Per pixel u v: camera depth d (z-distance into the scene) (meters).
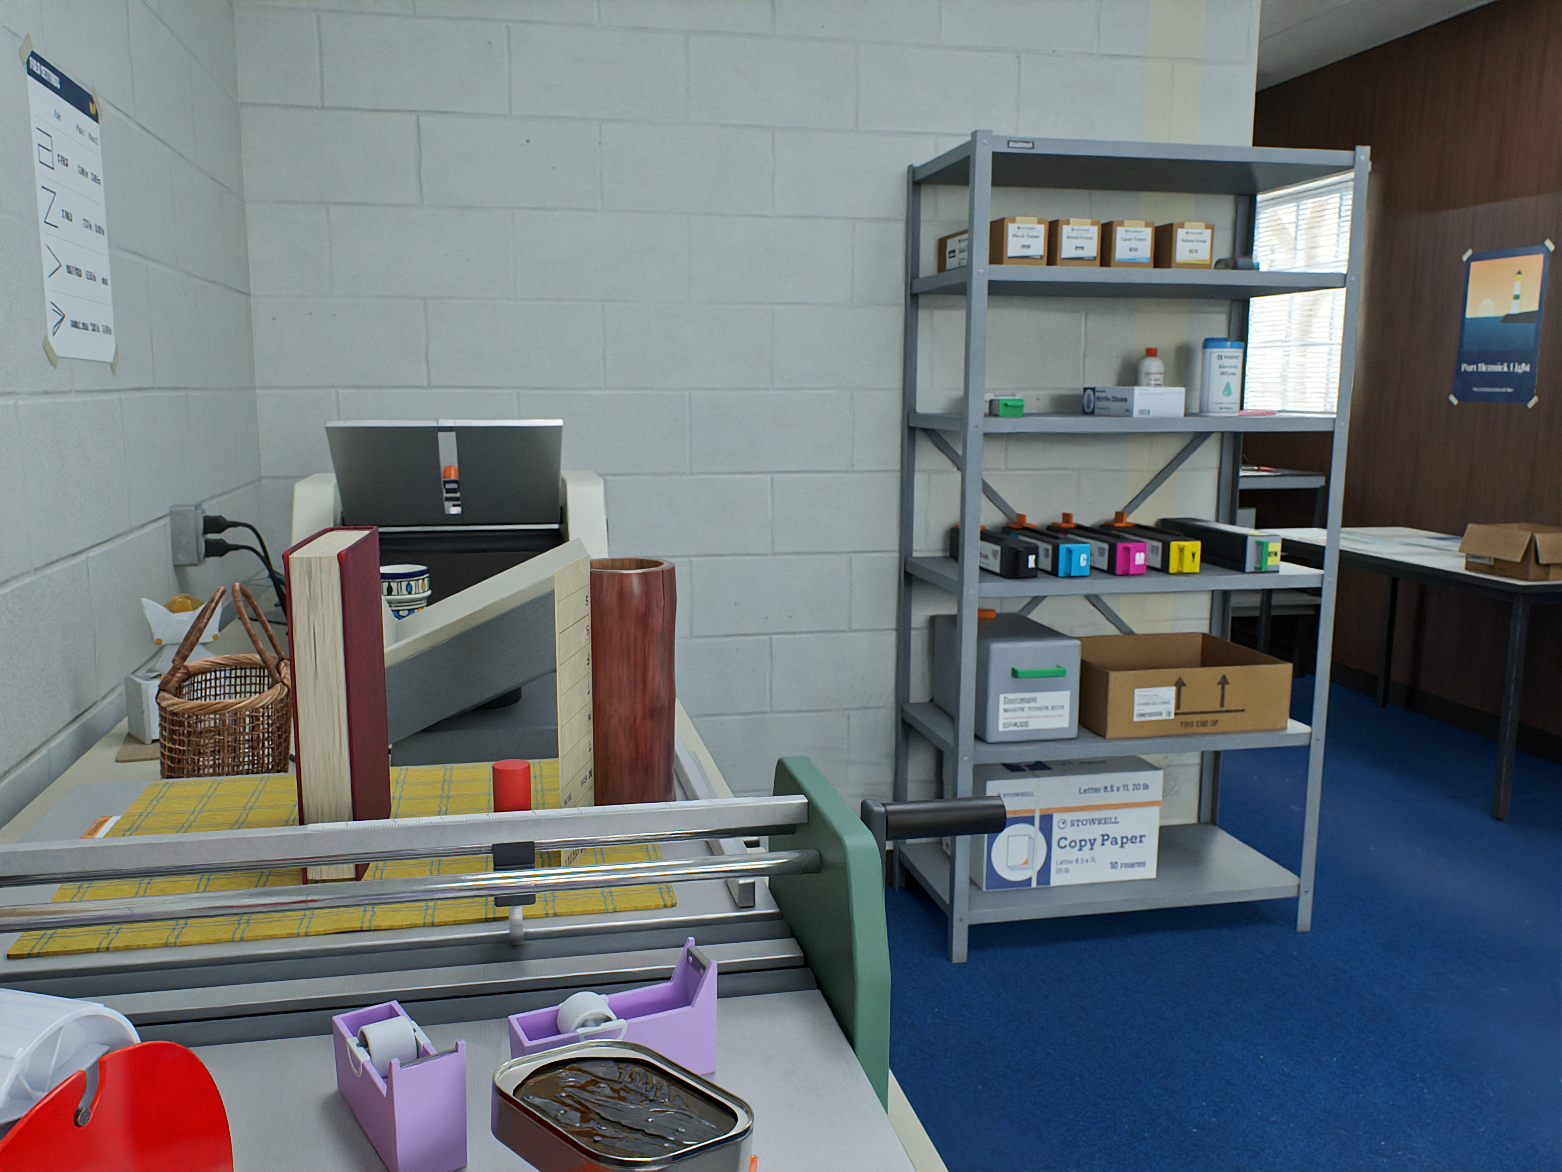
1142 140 3.195
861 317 3.127
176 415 2.160
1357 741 4.763
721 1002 0.699
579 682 0.881
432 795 1.032
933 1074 2.460
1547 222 4.468
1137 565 2.922
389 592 1.776
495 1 2.849
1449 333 4.943
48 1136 0.438
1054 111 3.139
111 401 1.800
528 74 2.887
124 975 0.725
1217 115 3.224
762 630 3.205
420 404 2.955
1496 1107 2.353
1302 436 5.866
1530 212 4.540
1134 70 3.163
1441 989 2.811
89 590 1.679
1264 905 3.261
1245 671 3.001
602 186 2.958
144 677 1.632
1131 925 3.139
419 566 1.842
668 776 0.956
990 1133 2.267
